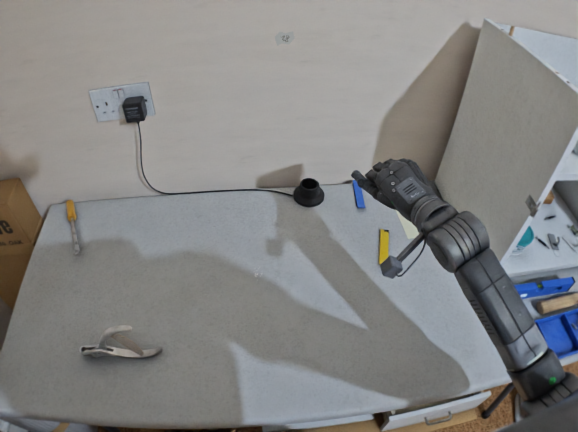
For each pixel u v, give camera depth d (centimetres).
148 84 76.6
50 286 76.6
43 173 90.2
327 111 88.2
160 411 60.5
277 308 76.1
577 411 10.2
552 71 50.7
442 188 97.5
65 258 82.2
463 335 71.9
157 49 71.7
